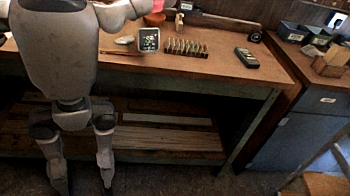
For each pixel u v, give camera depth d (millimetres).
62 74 615
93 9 554
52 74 604
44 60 565
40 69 581
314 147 1369
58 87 643
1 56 756
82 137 1292
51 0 492
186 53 949
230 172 1590
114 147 1271
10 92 1422
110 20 578
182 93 1677
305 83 988
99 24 589
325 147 967
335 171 1642
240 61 1010
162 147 1316
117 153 1260
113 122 867
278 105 1178
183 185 1446
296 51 1187
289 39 1239
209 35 1160
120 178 1399
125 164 1478
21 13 482
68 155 1232
